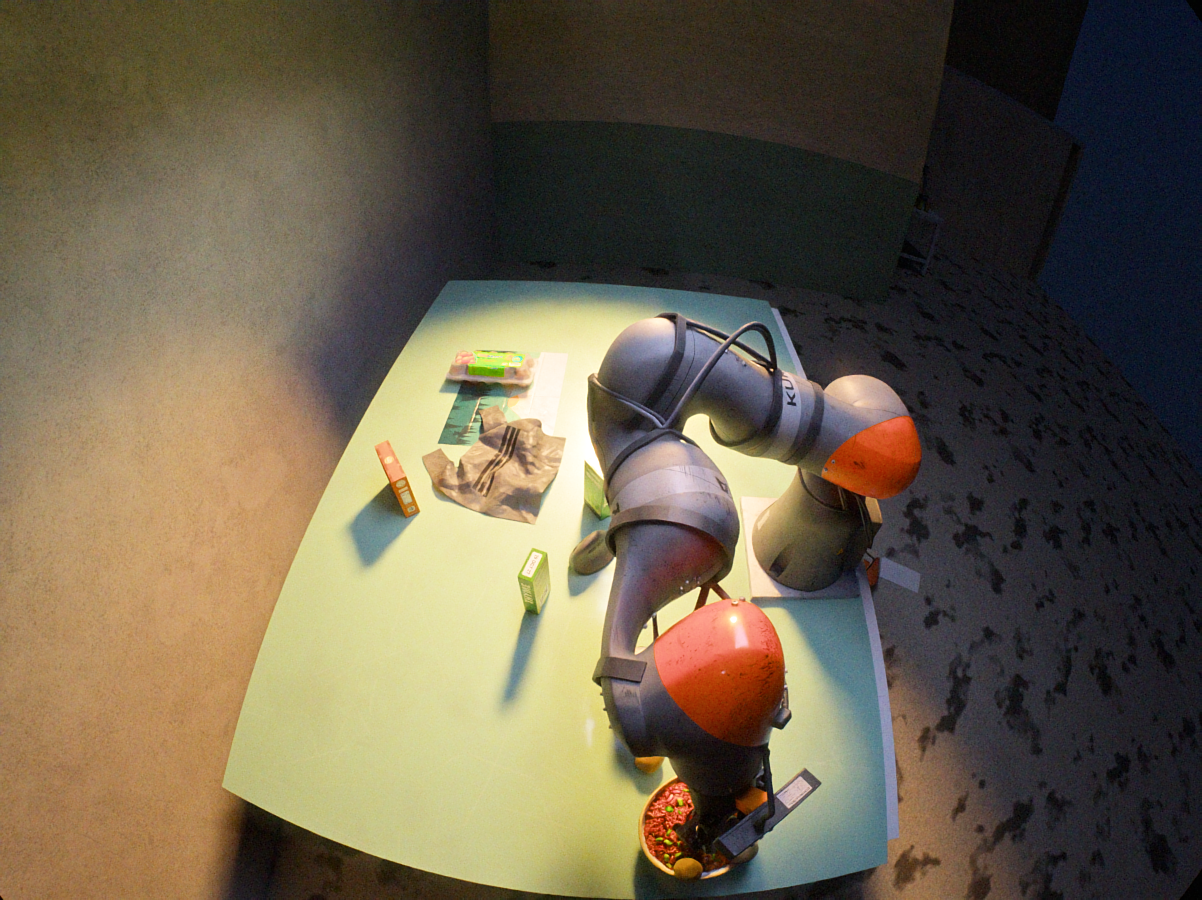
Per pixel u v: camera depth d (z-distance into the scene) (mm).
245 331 1099
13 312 348
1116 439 2600
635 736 349
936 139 4360
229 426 1078
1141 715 1005
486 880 538
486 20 2298
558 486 1144
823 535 847
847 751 690
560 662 848
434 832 594
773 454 679
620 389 595
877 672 803
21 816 243
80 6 250
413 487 1128
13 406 374
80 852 318
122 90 419
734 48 2373
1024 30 3119
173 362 825
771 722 348
